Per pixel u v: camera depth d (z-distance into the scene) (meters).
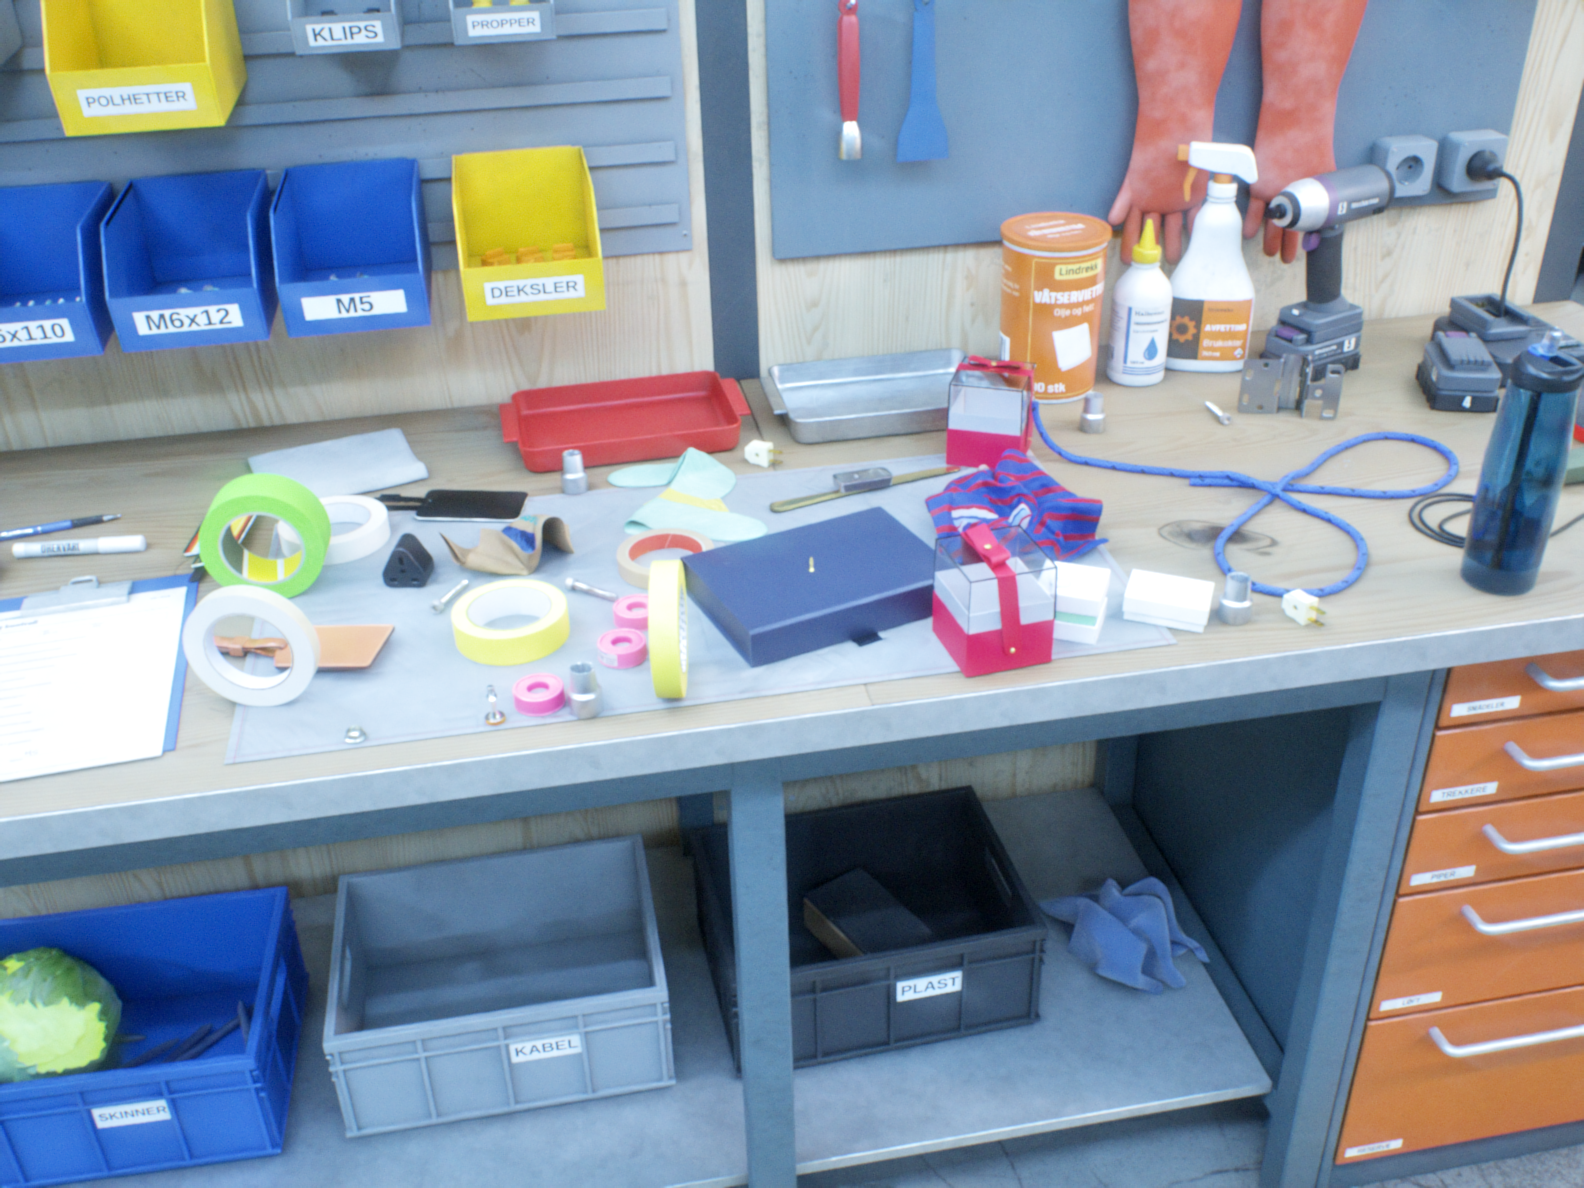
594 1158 1.824
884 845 2.155
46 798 1.272
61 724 1.356
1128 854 2.271
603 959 2.094
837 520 1.570
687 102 1.816
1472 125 2.002
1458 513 1.629
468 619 1.438
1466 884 1.702
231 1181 1.809
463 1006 2.025
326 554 1.592
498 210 1.819
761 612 1.418
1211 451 1.783
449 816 1.392
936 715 1.376
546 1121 1.873
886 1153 1.828
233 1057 1.750
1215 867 2.118
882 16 1.794
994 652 1.383
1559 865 1.704
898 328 2.012
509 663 1.422
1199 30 1.820
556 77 1.769
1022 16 1.824
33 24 1.642
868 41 1.806
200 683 1.415
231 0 1.650
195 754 1.320
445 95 1.748
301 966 2.055
